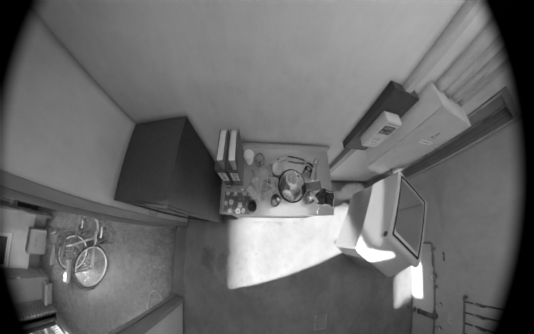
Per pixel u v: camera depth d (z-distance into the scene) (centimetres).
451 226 95.0
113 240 178.2
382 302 145.5
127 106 74.7
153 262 172.4
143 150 82.4
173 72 60.4
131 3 27.9
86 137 50.1
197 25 42.7
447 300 77.0
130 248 176.4
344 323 143.4
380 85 58.3
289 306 157.3
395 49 39.4
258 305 158.8
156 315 105.1
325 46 48.9
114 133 72.2
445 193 109.3
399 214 124.2
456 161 91.9
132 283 158.9
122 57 45.1
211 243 184.1
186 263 174.7
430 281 112.8
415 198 98.7
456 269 76.1
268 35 48.1
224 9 38.8
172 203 75.8
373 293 152.2
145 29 38.4
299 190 103.6
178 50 50.6
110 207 69.2
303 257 176.9
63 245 85.5
